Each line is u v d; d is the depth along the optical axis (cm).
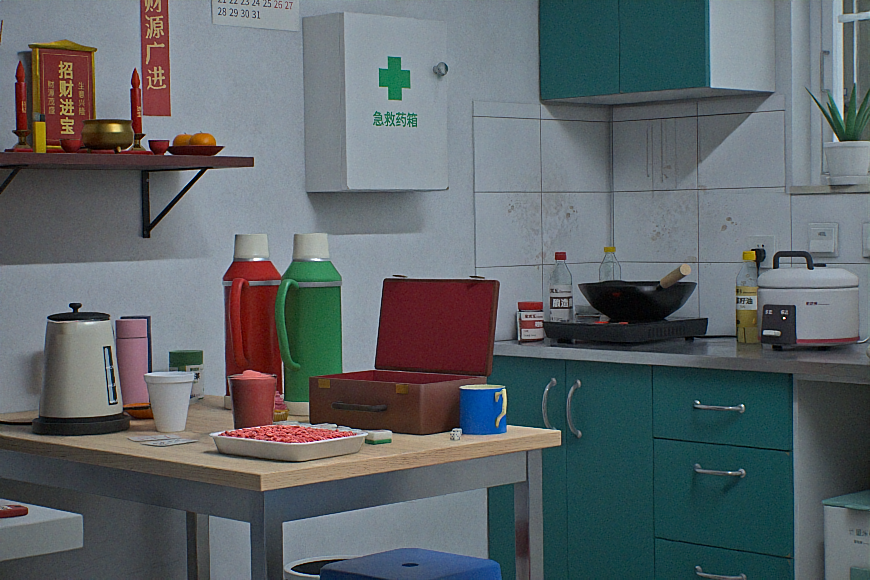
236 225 403.5
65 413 320.6
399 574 329.7
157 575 389.7
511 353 450.6
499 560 460.6
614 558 431.9
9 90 361.4
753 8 447.9
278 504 273.2
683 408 414.7
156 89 386.9
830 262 444.6
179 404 322.7
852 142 436.0
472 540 460.4
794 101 452.8
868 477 415.2
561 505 443.9
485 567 335.7
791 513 394.6
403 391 313.6
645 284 474.0
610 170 495.7
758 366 395.3
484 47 460.3
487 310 326.6
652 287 443.9
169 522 391.7
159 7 387.1
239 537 405.7
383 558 345.6
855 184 437.8
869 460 415.3
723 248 468.4
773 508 397.3
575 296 486.5
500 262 464.9
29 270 365.4
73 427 319.3
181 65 391.8
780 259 455.5
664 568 420.7
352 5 427.5
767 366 393.6
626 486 428.3
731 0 441.2
